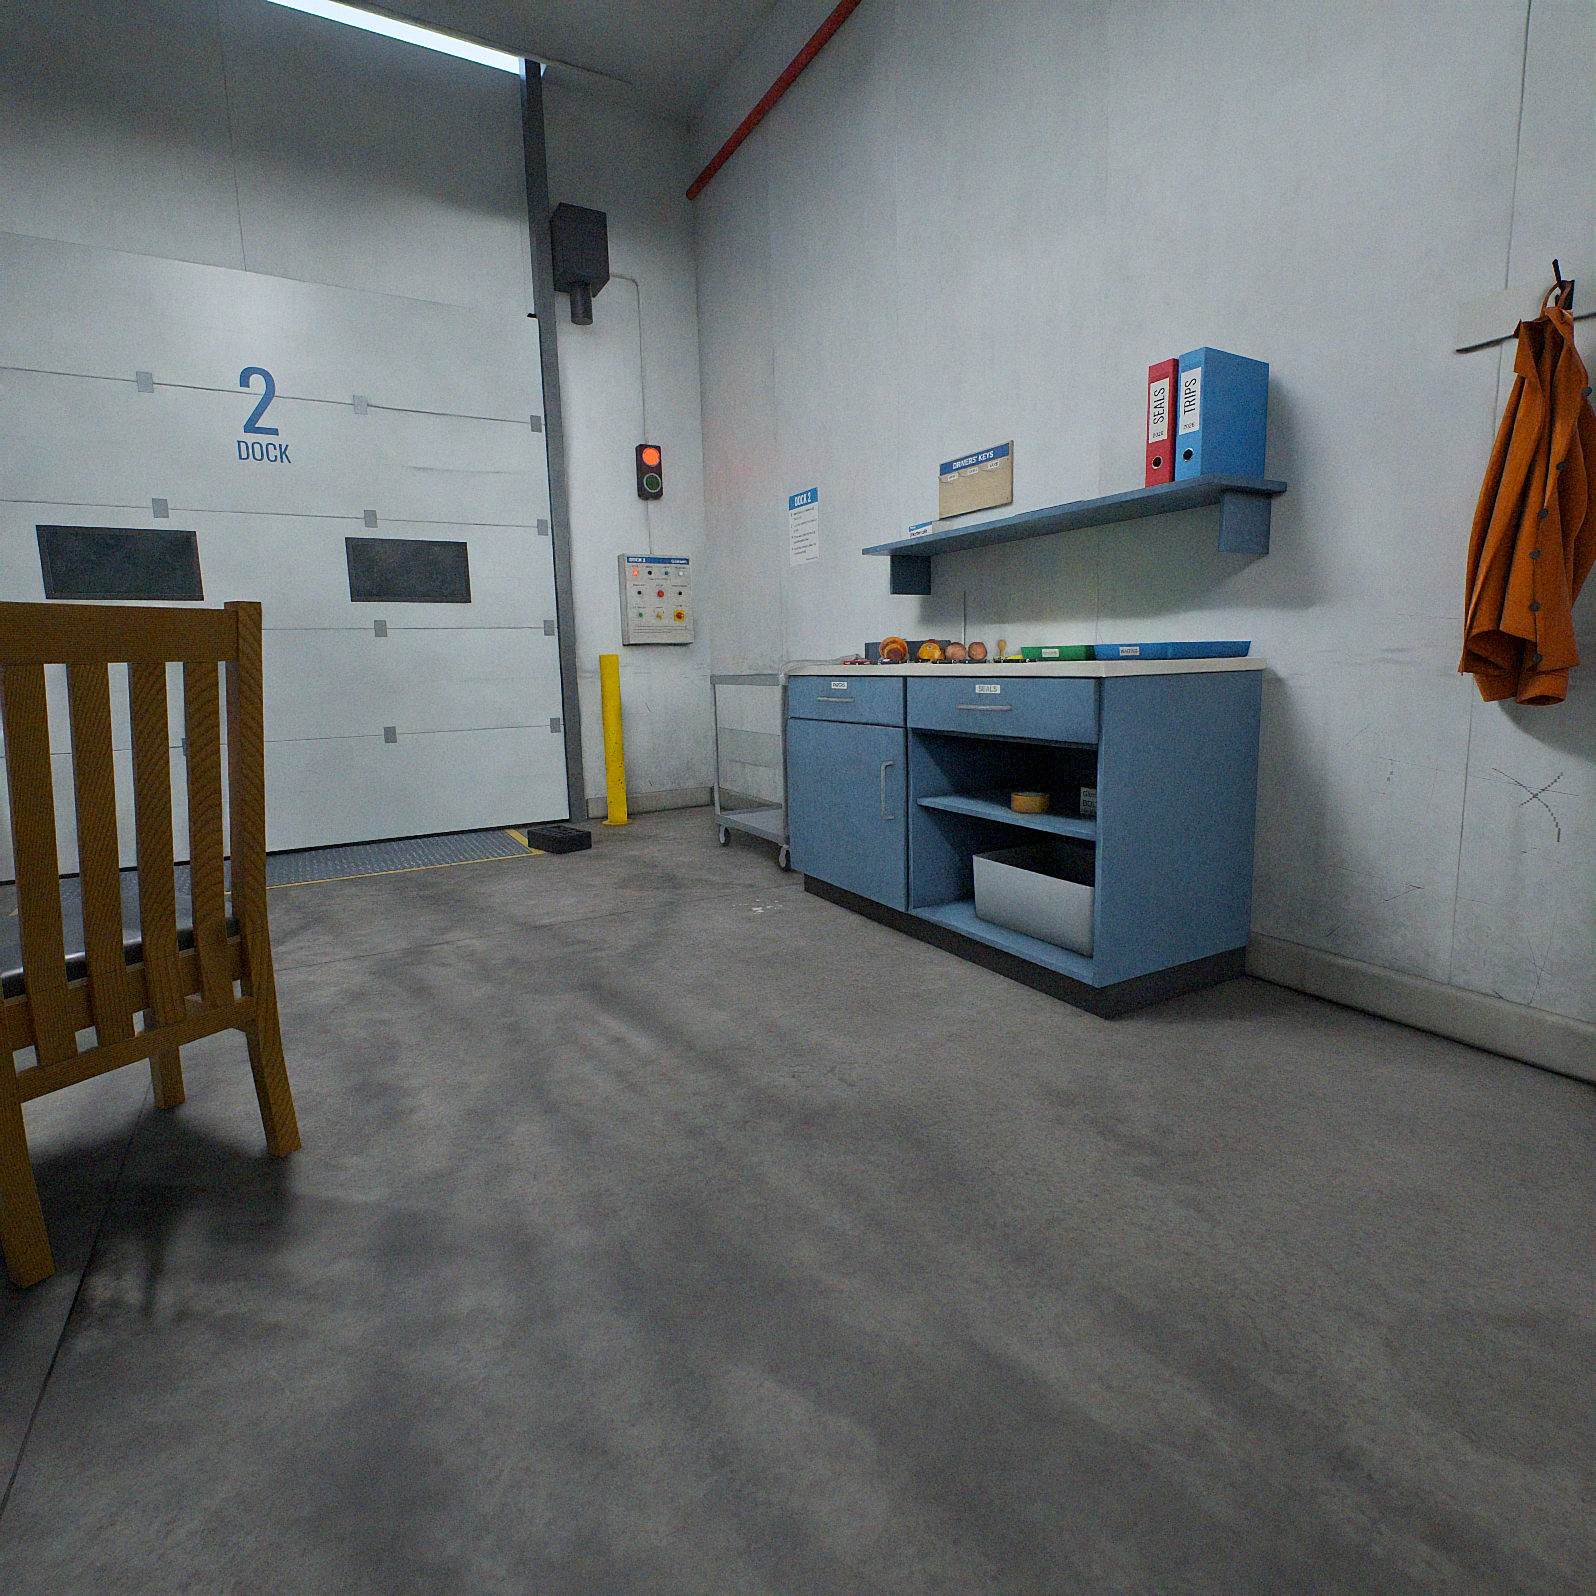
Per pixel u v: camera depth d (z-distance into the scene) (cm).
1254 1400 111.6
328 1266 141.2
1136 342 274.2
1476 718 204.2
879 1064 206.3
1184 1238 142.7
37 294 387.9
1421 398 208.0
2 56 381.3
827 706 322.3
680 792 569.8
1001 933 263.1
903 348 373.9
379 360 455.2
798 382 449.8
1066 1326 124.7
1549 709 192.2
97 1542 97.1
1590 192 178.6
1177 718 227.3
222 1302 133.7
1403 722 217.8
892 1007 239.7
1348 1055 204.9
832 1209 152.5
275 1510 100.3
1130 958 228.5
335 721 463.4
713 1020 234.0
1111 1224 146.6
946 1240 143.7
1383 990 222.9
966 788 296.4
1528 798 196.9
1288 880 247.3
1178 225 258.3
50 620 132.4
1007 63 309.4
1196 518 261.8
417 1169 167.9
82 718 138.5
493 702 501.7
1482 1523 95.3
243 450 430.9
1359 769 227.9
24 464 391.9
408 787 484.5
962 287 339.3
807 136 422.3
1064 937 246.9
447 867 421.5
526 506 498.8
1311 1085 191.3
